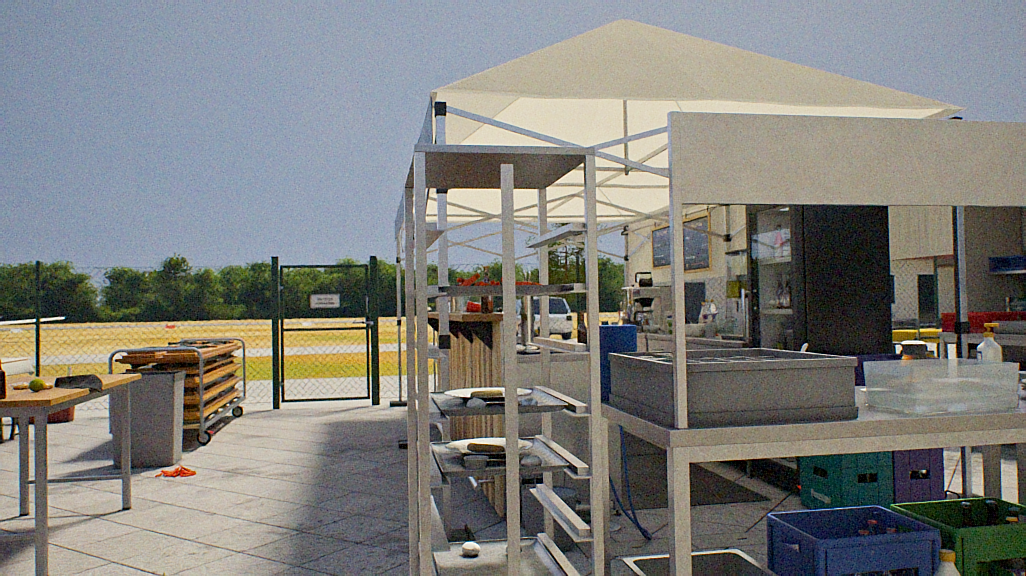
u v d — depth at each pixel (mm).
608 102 6200
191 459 6226
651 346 6867
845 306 4617
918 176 1971
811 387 1931
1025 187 2027
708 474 5294
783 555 2395
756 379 1905
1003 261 8767
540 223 2433
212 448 6714
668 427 1860
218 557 3717
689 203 1858
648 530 4033
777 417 1907
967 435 1973
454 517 4356
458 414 1920
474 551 2235
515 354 1867
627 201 9272
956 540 2280
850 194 1935
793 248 4585
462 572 2108
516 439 1862
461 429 5899
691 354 2387
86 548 3899
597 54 4726
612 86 4220
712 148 1872
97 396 4155
